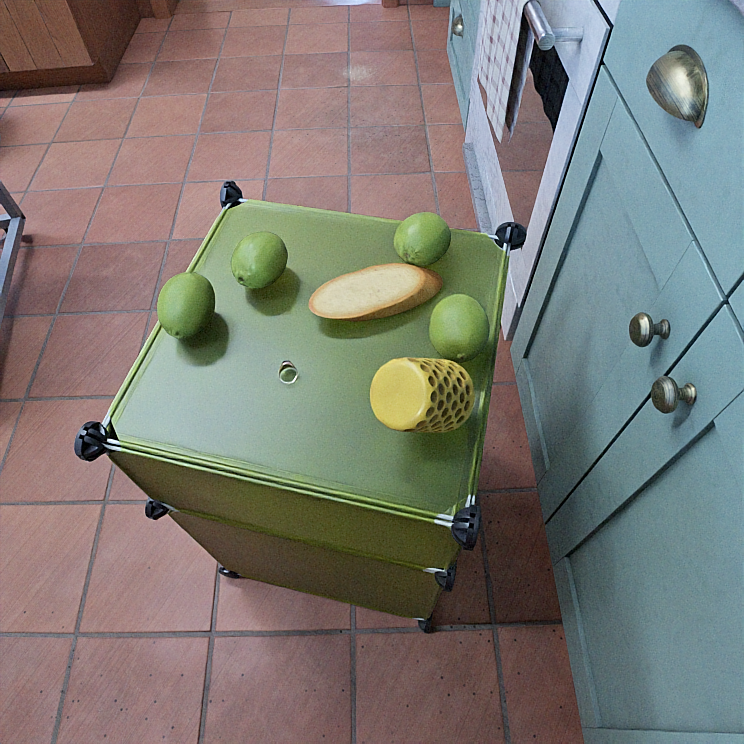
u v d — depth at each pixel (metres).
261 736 0.863
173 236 1.501
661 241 0.523
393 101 1.840
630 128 0.573
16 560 1.022
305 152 1.693
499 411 1.181
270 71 1.967
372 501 0.484
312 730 0.867
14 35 1.730
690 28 0.452
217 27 2.174
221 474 0.506
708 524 0.473
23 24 1.703
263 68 1.980
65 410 1.202
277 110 1.826
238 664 0.922
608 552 0.688
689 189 0.471
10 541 1.042
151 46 2.102
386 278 0.600
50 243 1.497
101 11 1.885
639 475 0.585
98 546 1.036
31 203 1.594
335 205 1.553
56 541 1.042
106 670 0.917
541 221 0.883
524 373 1.031
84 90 1.938
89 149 1.734
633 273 0.600
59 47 1.774
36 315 1.358
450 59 1.740
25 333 1.326
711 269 0.452
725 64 0.410
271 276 0.590
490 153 1.225
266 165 1.663
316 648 0.935
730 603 0.442
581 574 0.784
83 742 0.858
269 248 0.582
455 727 0.866
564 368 0.834
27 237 1.514
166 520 1.063
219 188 1.607
